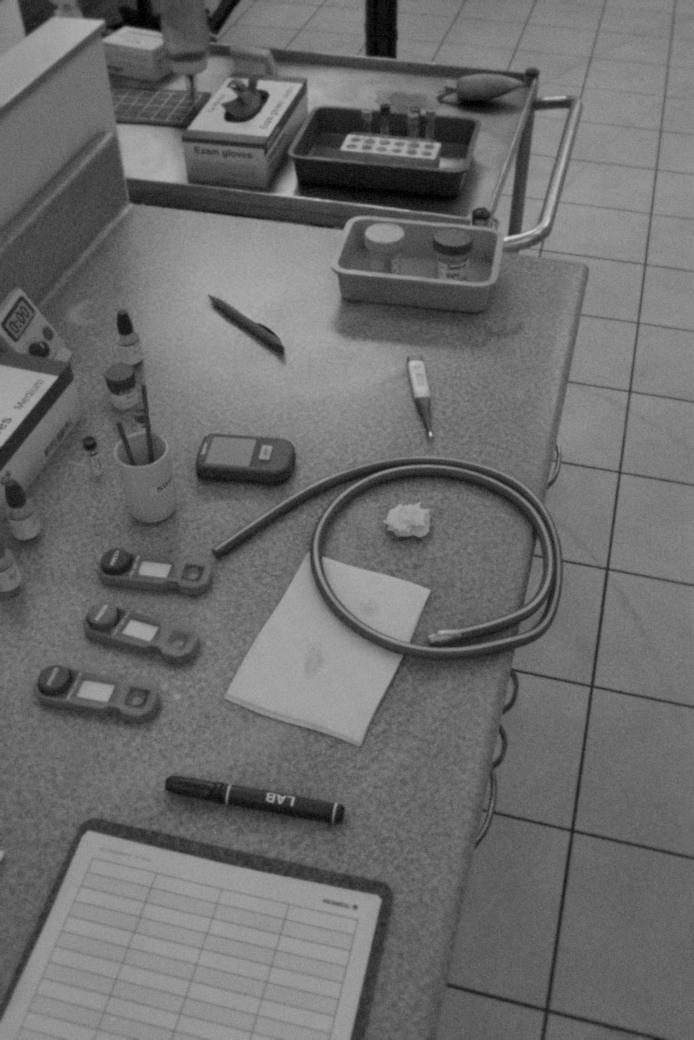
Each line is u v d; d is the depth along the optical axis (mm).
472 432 1021
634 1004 1484
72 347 1129
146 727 783
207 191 1435
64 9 1445
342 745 770
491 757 769
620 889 1609
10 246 1104
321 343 1128
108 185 1293
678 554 2112
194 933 665
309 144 1521
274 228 1304
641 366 2560
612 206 3129
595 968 1522
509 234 1906
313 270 1233
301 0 4444
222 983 643
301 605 860
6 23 2909
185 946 659
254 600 871
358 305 1179
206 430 1027
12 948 663
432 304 1163
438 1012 640
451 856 706
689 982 1504
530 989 1502
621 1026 1462
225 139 1425
